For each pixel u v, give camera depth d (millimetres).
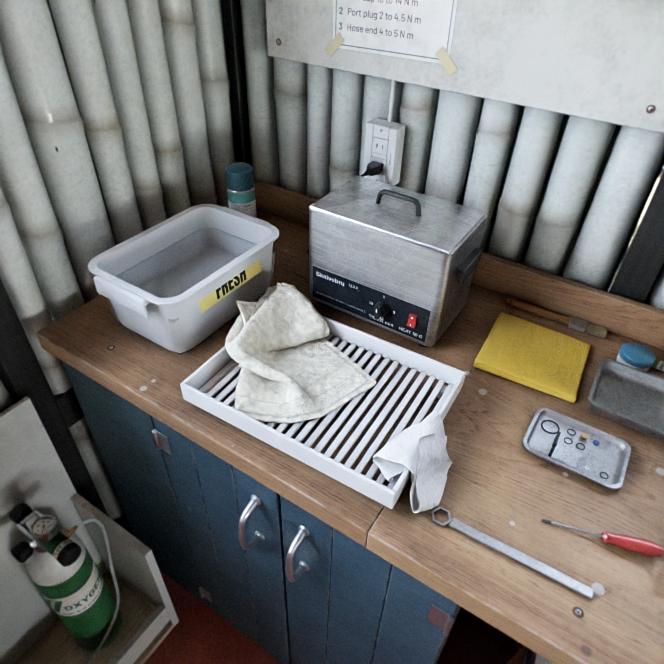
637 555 654
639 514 698
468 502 705
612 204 909
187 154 1187
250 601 1135
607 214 922
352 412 822
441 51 903
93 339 938
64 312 1053
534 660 876
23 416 1016
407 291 882
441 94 979
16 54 814
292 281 1095
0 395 993
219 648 1352
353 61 1001
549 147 929
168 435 891
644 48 751
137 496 1183
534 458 764
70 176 951
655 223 880
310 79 1102
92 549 1342
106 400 966
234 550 1017
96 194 1016
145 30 976
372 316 958
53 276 999
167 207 1200
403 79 967
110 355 907
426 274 842
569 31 789
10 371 983
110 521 1164
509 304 1046
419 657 810
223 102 1199
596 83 805
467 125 983
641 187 877
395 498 670
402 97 1026
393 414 794
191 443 856
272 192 1283
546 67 831
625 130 849
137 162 1072
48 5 874
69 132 916
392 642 836
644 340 968
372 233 858
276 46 1075
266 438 743
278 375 811
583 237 976
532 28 813
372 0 921
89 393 996
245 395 791
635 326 963
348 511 690
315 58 1041
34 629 1268
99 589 1179
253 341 850
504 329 970
